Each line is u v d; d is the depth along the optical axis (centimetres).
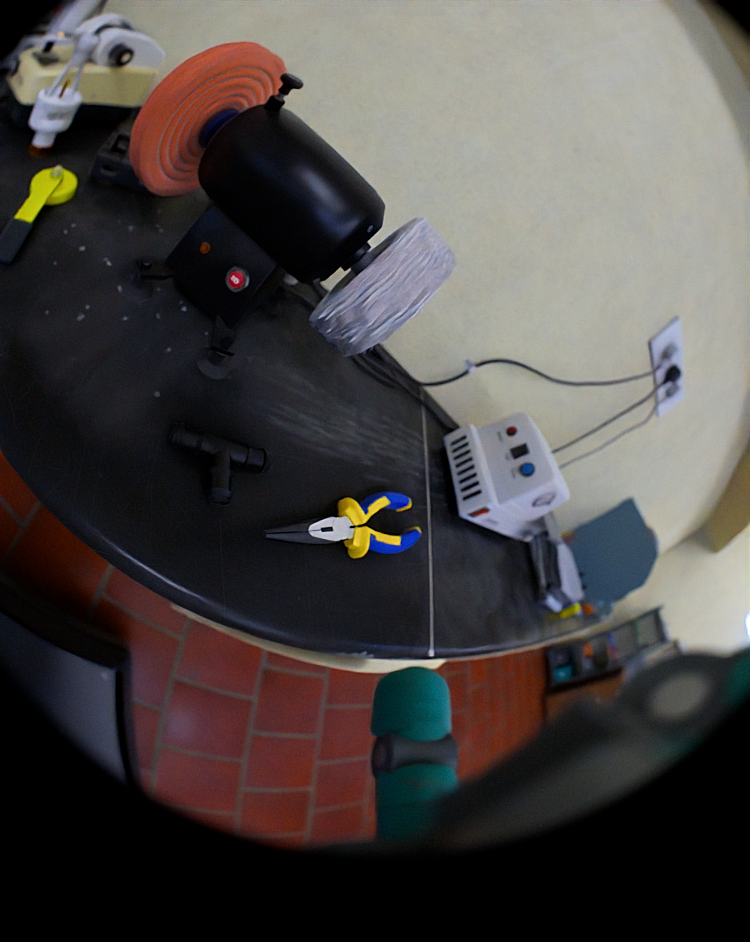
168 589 8.1
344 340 19.4
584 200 31.7
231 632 24.5
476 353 47.6
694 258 31.4
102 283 12.5
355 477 24.4
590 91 21.0
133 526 8.5
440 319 44.8
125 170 14.8
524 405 53.1
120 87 10.9
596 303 40.4
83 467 7.7
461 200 34.7
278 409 21.9
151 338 14.9
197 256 16.3
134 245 16.1
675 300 37.0
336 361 33.3
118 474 9.3
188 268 16.4
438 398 53.2
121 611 30.0
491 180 32.6
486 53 21.1
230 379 19.4
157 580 7.9
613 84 18.7
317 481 20.7
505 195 33.5
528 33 17.3
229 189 13.6
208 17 14.1
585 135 25.8
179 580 8.7
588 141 26.3
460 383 51.1
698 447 61.4
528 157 29.8
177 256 15.9
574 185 30.8
